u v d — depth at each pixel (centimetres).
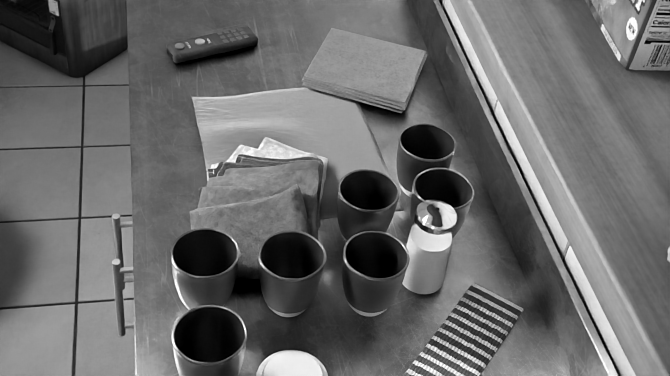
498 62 71.6
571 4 78.5
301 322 119.5
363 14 175.7
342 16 174.5
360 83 154.2
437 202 119.0
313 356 114.7
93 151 274.1
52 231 249.1
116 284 139.3
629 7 70.8
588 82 70.2
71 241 247.1
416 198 126.2
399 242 118.7
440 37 161.0
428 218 117.1
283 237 118.4
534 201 129.1
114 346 223.6
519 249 130.6
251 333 117.4
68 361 219.3
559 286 118.4
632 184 61.9
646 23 69.0
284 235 118.3
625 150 64.6
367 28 172.3
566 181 61.5
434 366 115.8
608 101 68.7
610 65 72.2
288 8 174.6
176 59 157.1
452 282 127.3
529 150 66.5
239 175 129.3
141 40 162.2
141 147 141.5
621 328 54.8
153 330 116.3
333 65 157.3
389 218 125.5
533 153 65.8
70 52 291.9
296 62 162.0
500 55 71.8
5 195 257.3
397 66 159.0
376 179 129.0
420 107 156.0
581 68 71.6
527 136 66.7
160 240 127.6
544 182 64.2
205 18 169.3
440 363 116.3
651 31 69.5
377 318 121.2
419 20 172.8
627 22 71.1
